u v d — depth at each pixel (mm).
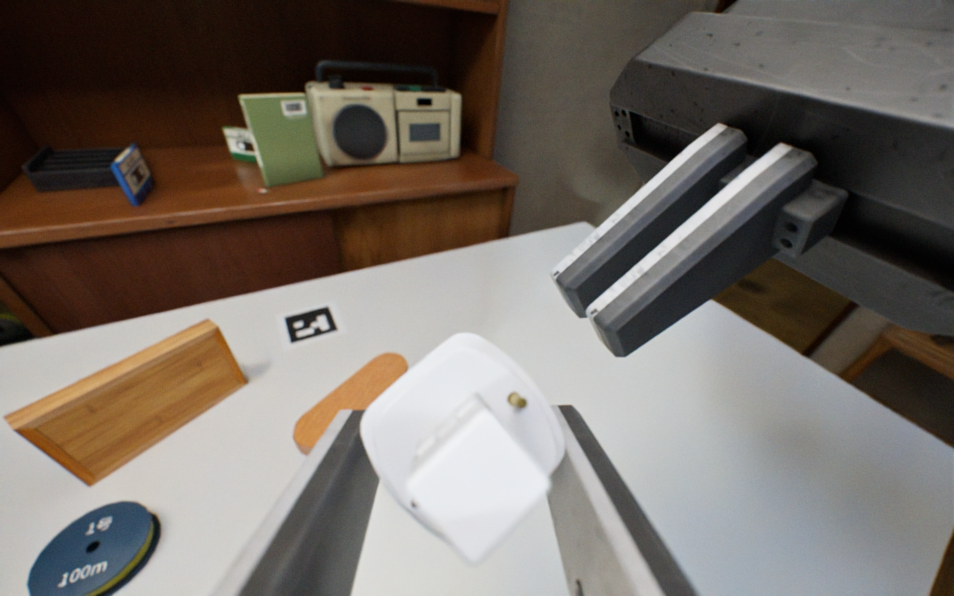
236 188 675
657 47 104
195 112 792
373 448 67
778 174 79
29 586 261
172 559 299
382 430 62
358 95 746
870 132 68
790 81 77
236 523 324
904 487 423
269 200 650
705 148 92
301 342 502
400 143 846
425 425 64
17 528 304
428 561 316
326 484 60
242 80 802
